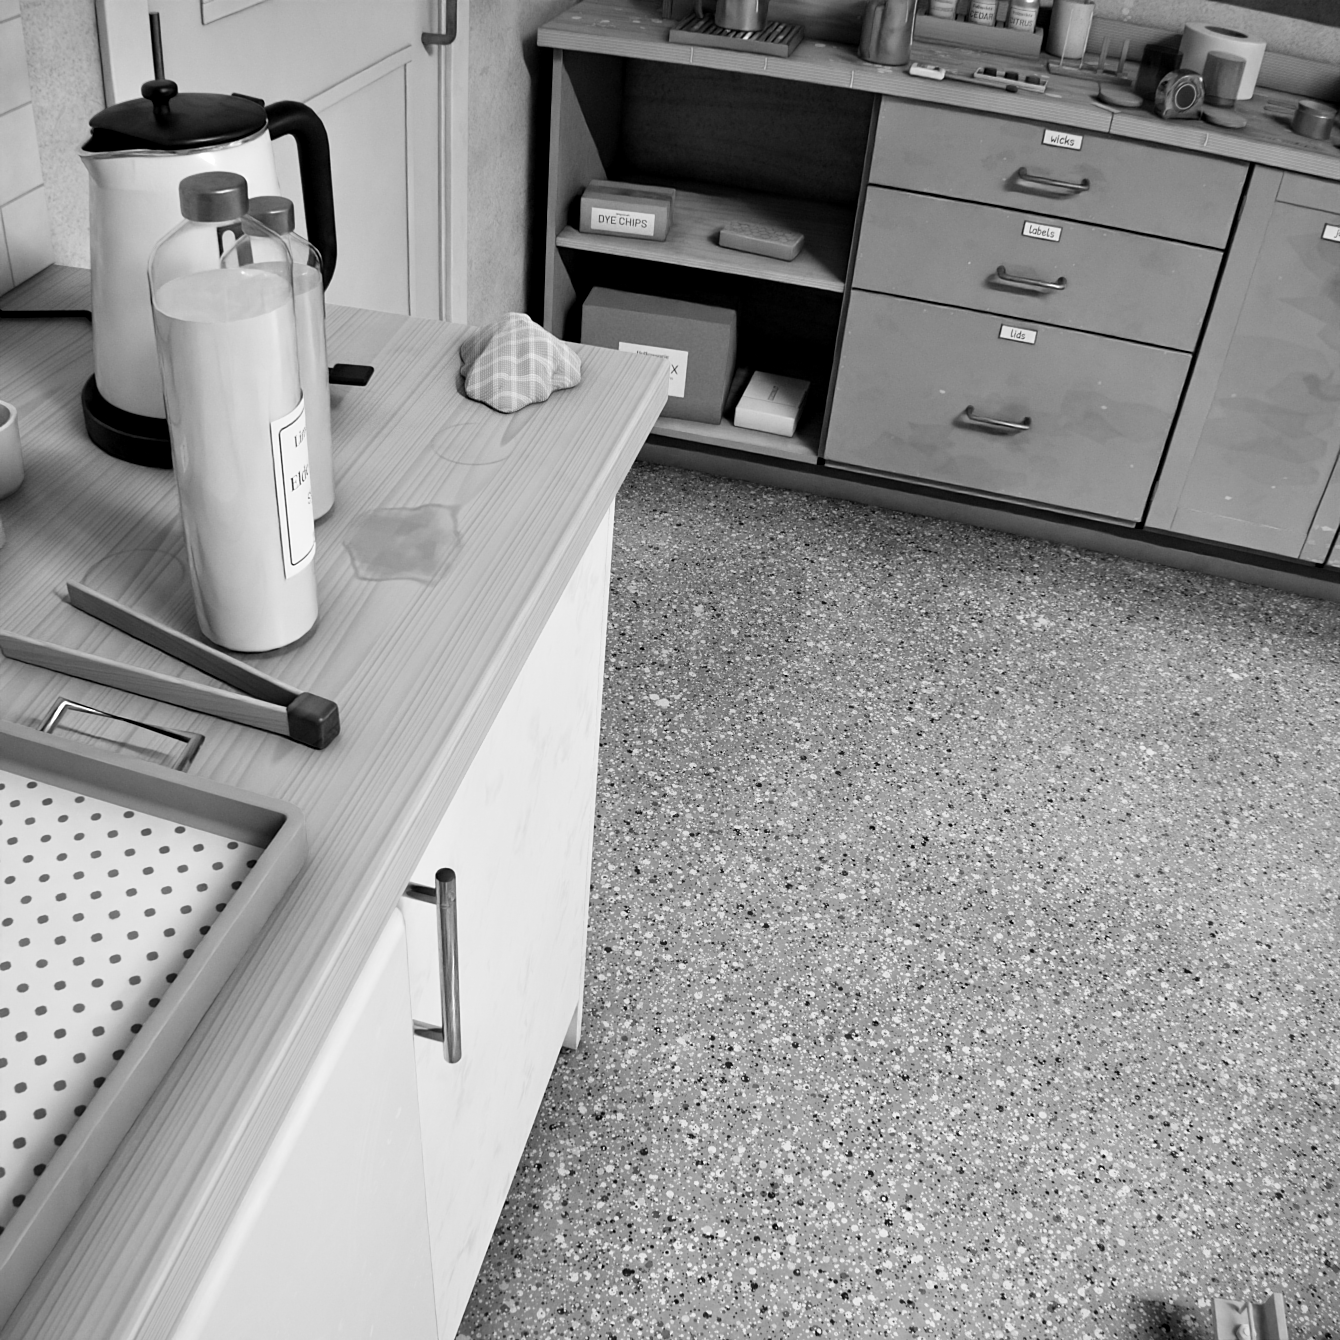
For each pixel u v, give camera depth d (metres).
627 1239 1.462
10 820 0.632
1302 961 1.853
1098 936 1.868
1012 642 2.413
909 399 2.534
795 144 2.771
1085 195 2.229
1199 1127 1.624
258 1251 0.564
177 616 0.780
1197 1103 1.653
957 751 2.162
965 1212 1.515
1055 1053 1.703
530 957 1.247
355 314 1.130
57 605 0.780
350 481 0.913
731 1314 1.401
